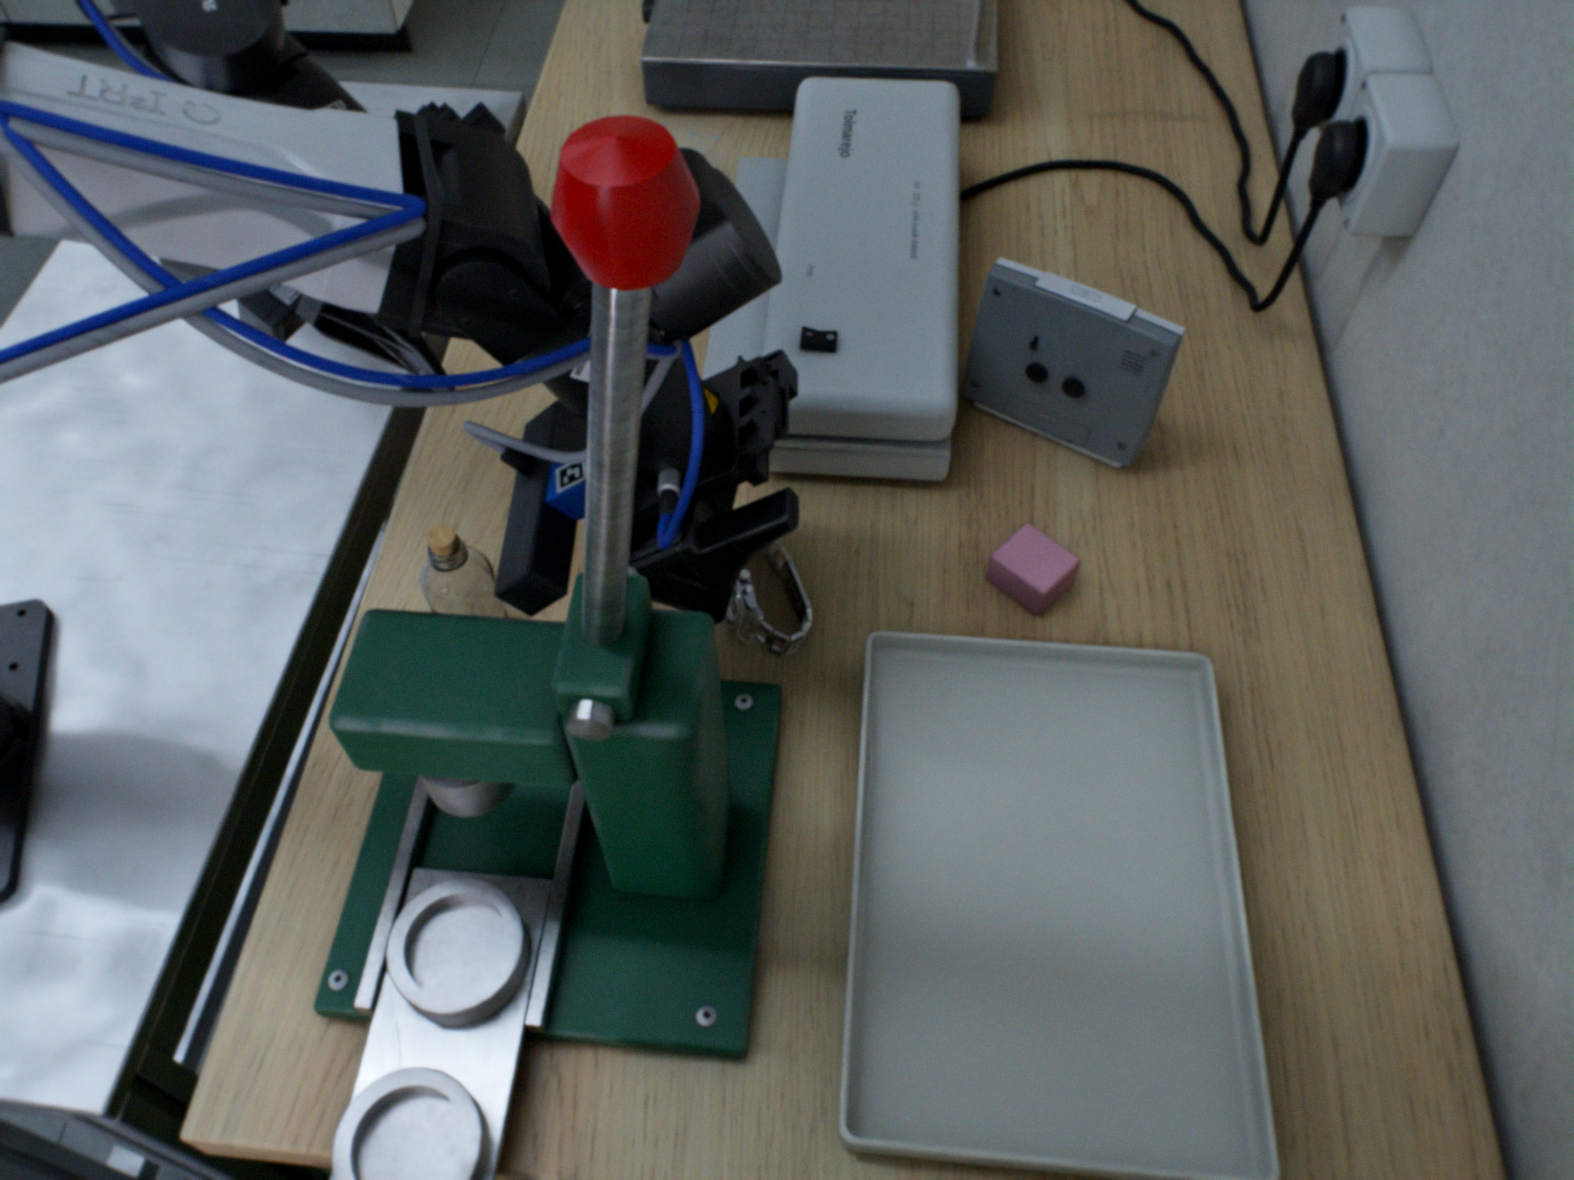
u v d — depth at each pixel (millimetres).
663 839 562
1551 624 565
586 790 530
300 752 1439
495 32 2545
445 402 471
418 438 828
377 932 605
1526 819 575
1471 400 653
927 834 651
